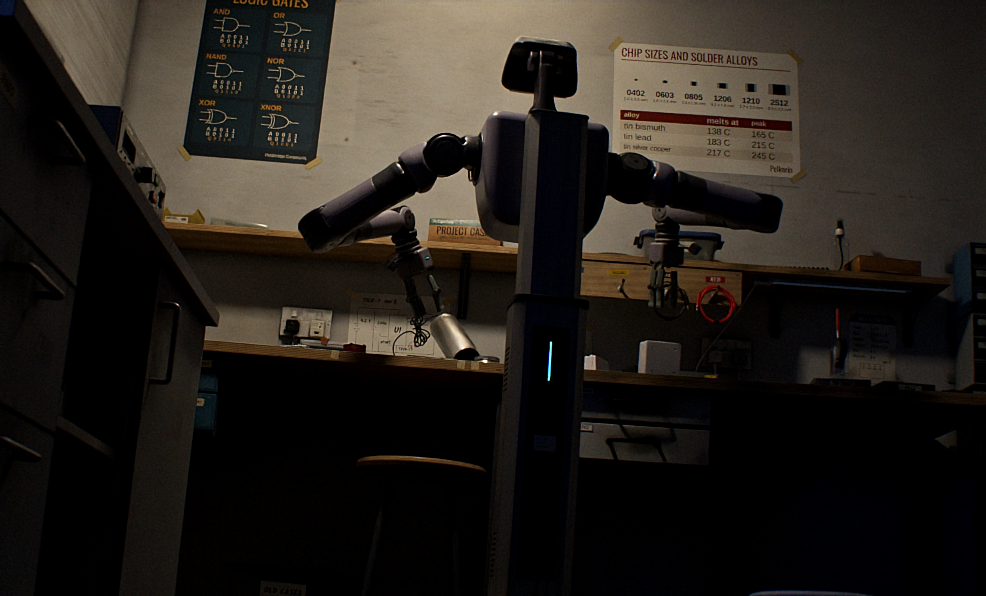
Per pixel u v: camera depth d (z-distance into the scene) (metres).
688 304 3.815
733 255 4.106
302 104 4.309
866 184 4.156
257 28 4.395
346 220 3.153
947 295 4.038
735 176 4.181
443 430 3.986
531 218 2.954
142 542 2.226
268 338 4.090
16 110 1.456
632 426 3.383
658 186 3.186
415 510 3.920
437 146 3.155
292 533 3.914
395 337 4.072
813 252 4.098
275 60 4.359
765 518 3.866
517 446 2.788
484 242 3.961
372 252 4.026
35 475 1.611
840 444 3.851
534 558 2.723
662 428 3.378
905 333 4.004
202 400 3.441
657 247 3.465
